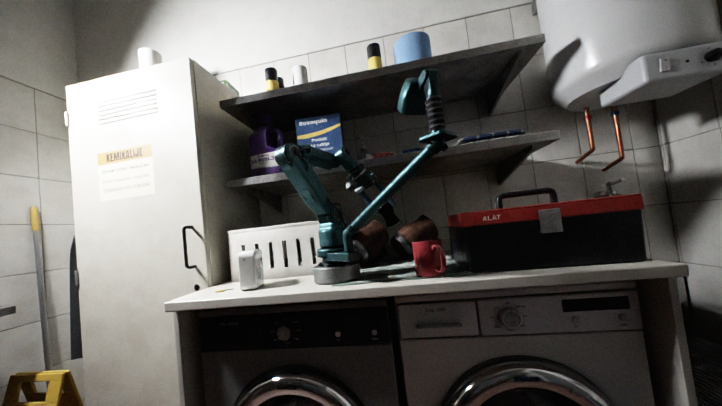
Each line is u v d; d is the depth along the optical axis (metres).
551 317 0.687
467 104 1.289
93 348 1.066
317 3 1.433
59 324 1.455
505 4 1.274
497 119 1.264
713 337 1.036
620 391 0.660
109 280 1.063
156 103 1.050
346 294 0.691
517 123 1.249
